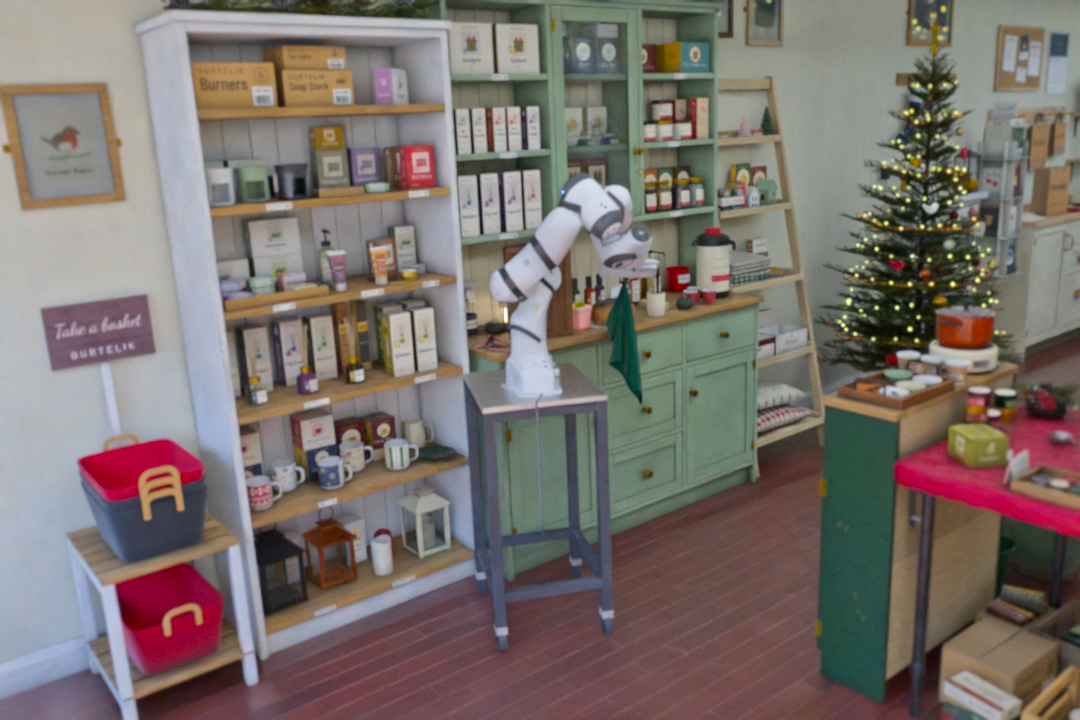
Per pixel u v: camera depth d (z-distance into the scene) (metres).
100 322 2.770
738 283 4.273
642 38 3.927
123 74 2.733
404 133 3.255
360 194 2.929
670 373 3.733
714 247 3.923
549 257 2.727
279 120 3.019
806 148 4.785
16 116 2.573
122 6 2.700
